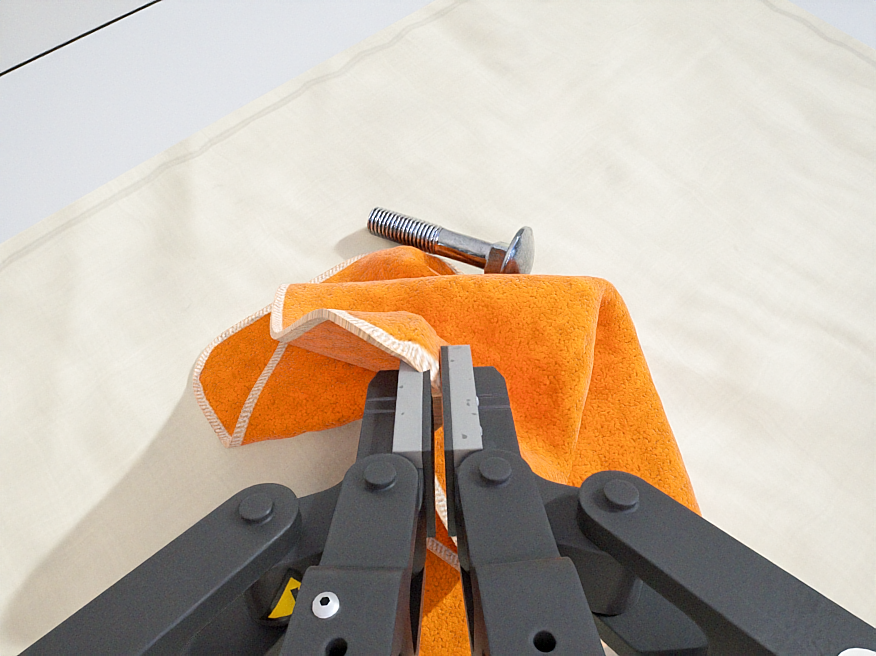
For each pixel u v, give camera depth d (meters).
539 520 0.079
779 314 0.210
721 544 0.075
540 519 0.080
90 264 0.220
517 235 0.190
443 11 0.291
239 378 0.196
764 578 0.070
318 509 0.089
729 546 0.074
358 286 0.193
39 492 0.181
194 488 0.181
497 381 0.118
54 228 0.228
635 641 0.083
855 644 0.062
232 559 0.076
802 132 0.252
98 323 0.209
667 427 0.179
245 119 0.256
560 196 0.235
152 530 0.175
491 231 0.227
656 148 0.248
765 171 0.242
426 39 0.281
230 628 0.087
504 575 0.066
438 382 0.116
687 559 0.073
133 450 0.187
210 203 0.234
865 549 0.172
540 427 0.172
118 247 0.224
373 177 0.240
